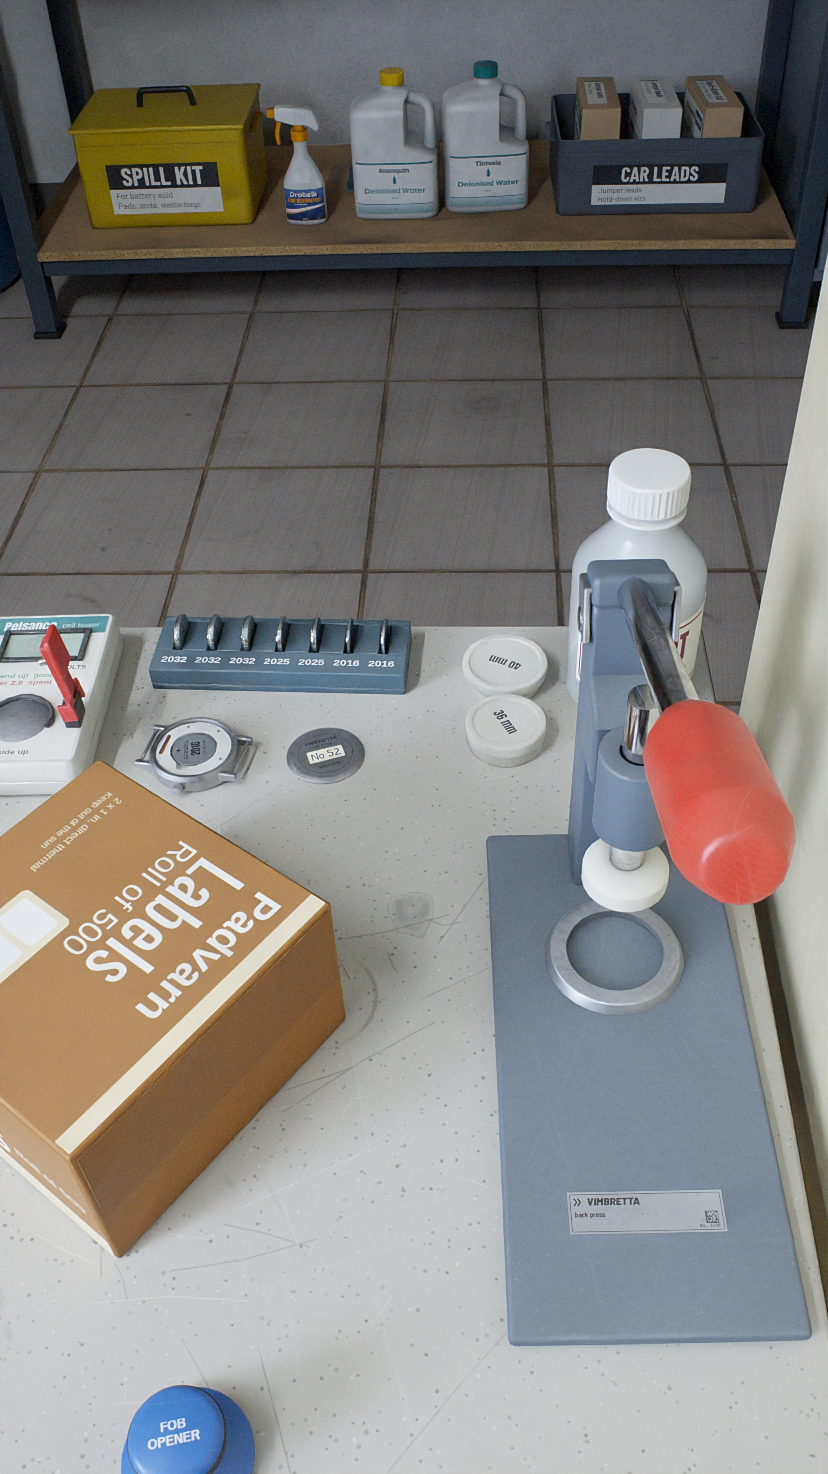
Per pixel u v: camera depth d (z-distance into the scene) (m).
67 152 2.903
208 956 0.401
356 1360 0.377
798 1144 0.462
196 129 2.386
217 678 0.590
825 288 0.427
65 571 2.006
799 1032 0.462
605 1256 0.389
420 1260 0.398
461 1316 0.385
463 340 2.517
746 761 0.270
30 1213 0.414
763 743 0.525
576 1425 0.361
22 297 2.738
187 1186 0.417
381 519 2.079
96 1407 0.369
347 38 2.709
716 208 2.475
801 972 0.460
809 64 2.440
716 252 2.421
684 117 2.553
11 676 0.576
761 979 0.470
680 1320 0.374
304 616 1.902
